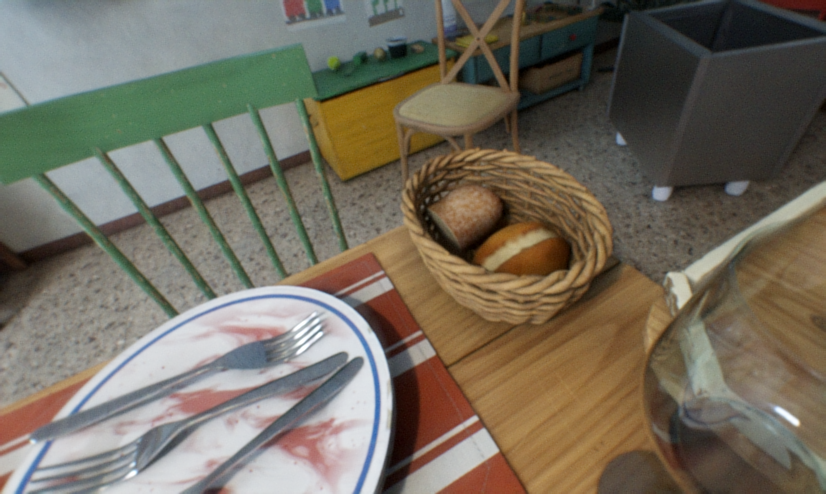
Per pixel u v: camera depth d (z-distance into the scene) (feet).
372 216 5.645
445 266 0.895
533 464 0.768
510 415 0.845
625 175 5.536
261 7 5.599
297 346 0.978
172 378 0.893
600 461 0.756
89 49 4.992
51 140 1.605
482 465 0.771
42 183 1.645
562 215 1.125
